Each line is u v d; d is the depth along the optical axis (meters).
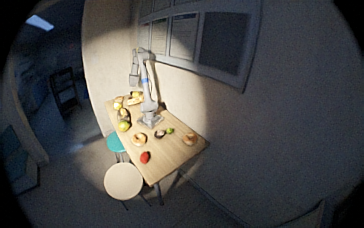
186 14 0.503
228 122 0.605
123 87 1.446
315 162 0.272
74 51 2.970
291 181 0.383
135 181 0.725
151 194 1.034
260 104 0.443
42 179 0.581
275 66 0.338
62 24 1.403
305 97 0.280
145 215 0.833
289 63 0.289
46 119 1.518
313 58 0.200
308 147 0.302
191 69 0.647
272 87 0.379
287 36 0.246
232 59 0.453
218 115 0.639
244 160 0.596
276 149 0.434
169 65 0.768
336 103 0.164
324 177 0.218
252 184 0.592
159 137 0.699
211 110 0.664
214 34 0.458
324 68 0.175
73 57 3.076
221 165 0.752
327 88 0.189
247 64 0.413
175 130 0.802
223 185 0.805
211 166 0.836
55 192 0.595
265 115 0.440
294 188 0.367
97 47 0.925
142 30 0.867
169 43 0.687
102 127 1.459
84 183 0.904
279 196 0.448
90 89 1.107
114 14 0.818
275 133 0.423
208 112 0.686
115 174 0.731
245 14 0.312
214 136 0.715
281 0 0.171
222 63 0.497
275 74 0.350
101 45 0.947
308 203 0.276
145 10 0.731
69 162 1.033
